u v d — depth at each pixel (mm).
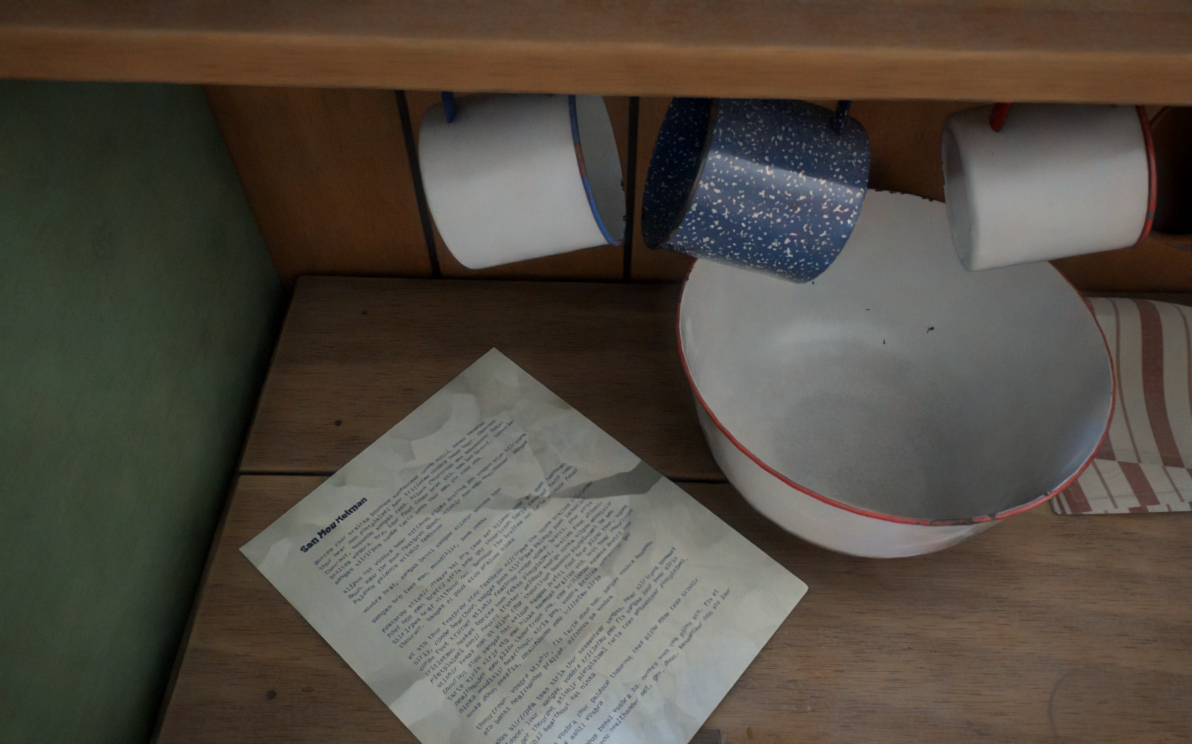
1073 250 432
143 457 502
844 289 626
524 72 303
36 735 413
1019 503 495
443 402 622
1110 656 522
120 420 478
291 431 606
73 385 435
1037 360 553
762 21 305
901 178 622
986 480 560
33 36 295
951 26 305
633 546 556
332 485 581
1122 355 637
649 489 581
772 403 619
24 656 402
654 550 555
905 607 538
